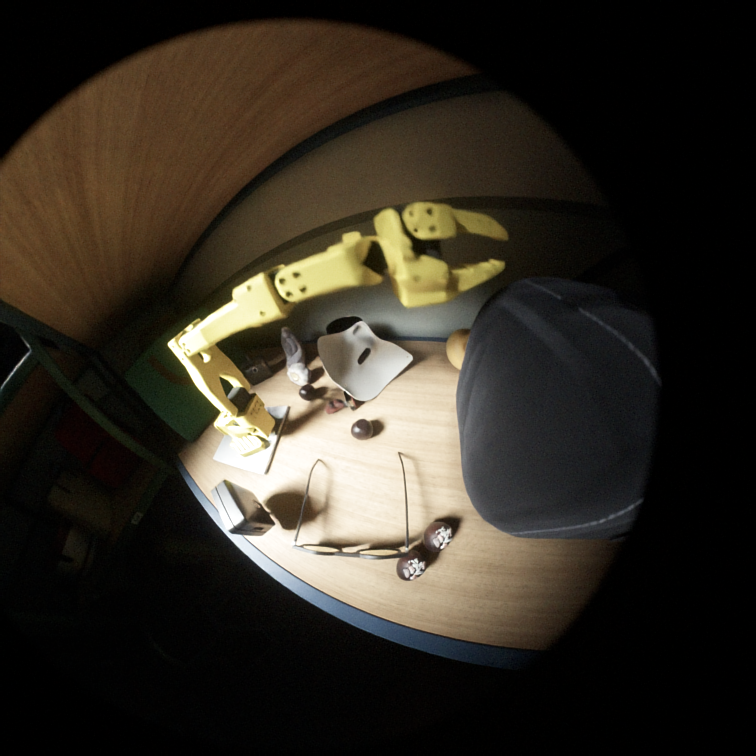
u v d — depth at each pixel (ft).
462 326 0.842
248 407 0.822
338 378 0.944
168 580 1.132
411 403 0.806
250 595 1.665
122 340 1.987
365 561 0.374
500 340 0.187
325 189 0.615
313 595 0.320
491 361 0.222
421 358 0.981
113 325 1.430
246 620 1.137
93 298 0.631
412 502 0.469
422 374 0.892
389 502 0.523
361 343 0.965
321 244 1.016
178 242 1.011
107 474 1.103
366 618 0.176
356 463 0.734
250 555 0.539
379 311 1.242
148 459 1.227
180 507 1.666
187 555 1.610
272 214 0.914
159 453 1.563
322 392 1.198
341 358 1.000
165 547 1.388
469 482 0.262
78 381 1.310
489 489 0.170
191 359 0.571
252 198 0.812
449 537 0.240
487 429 0.219
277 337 2.156
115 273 0.661
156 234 0.659
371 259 0.241
